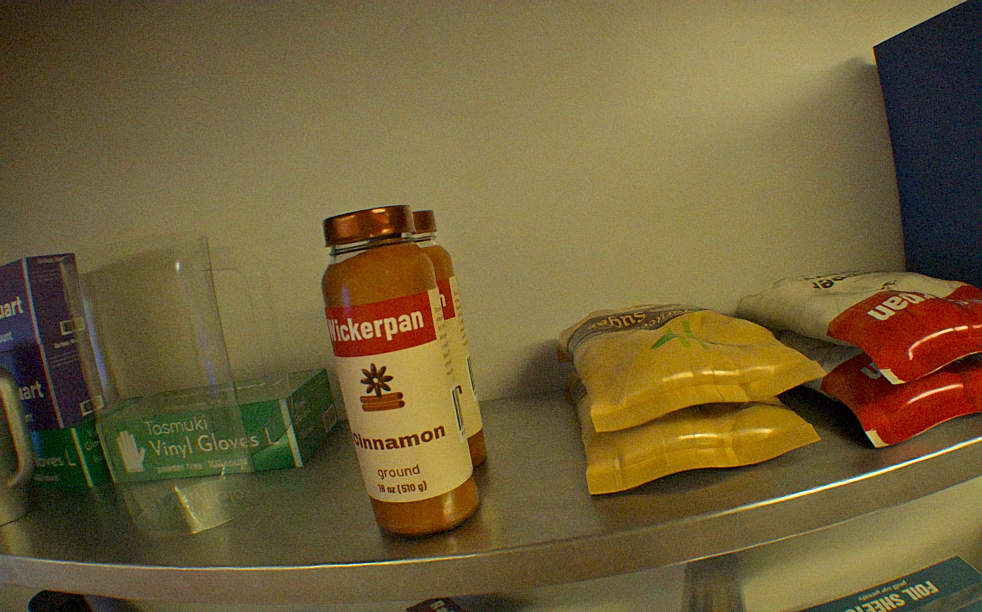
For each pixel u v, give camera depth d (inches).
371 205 22.36
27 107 21.70
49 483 17.84
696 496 12.32
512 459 16.52
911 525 24.15
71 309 18.85
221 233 22.53
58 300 18.14
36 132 21.88
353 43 21.48
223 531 13.66
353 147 22.06
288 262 22.68
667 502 12.33
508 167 22.13
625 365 14.02
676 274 22.61
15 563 12.03
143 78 21.61
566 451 16.47
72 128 21.88
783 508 11.42
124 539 13.29
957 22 15.05
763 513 11.43
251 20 21.32
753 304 19.99
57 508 15.67
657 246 22.48
